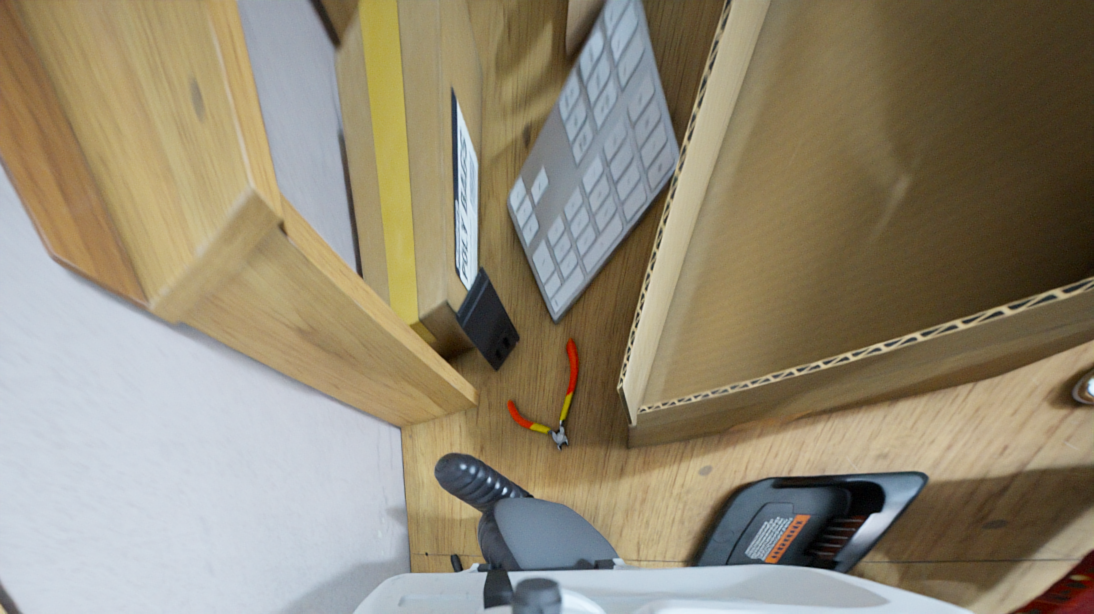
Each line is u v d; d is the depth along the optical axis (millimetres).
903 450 304
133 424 288
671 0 320
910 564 319
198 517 331
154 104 207
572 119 351
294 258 228
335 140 426
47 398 256
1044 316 178
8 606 253
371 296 275
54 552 263
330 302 264
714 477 360
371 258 408
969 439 292
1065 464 282
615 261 360
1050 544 292
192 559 331
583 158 352
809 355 310
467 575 166
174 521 316
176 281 250
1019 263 270
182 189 215
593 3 331
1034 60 260
